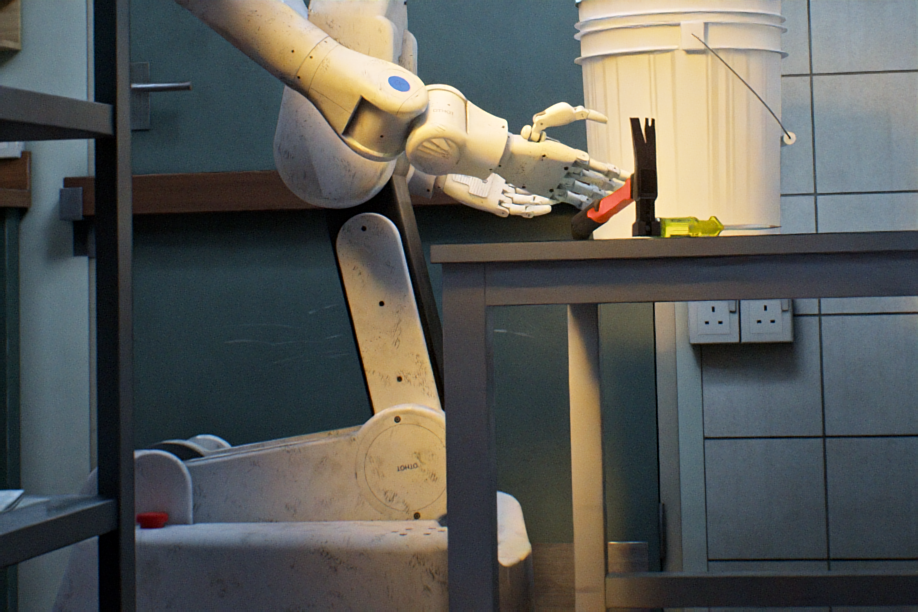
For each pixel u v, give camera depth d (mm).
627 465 3580
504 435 3617
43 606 3719
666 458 3571
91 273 3756
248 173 3671
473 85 3673
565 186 2691
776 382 3547
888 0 3566
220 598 2583
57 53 3794
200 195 3681
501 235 3645
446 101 2622
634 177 2322
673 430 3573
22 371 3759
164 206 3690
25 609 3724
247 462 2737
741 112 2991
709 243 2226
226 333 3709
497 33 3673
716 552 3541
